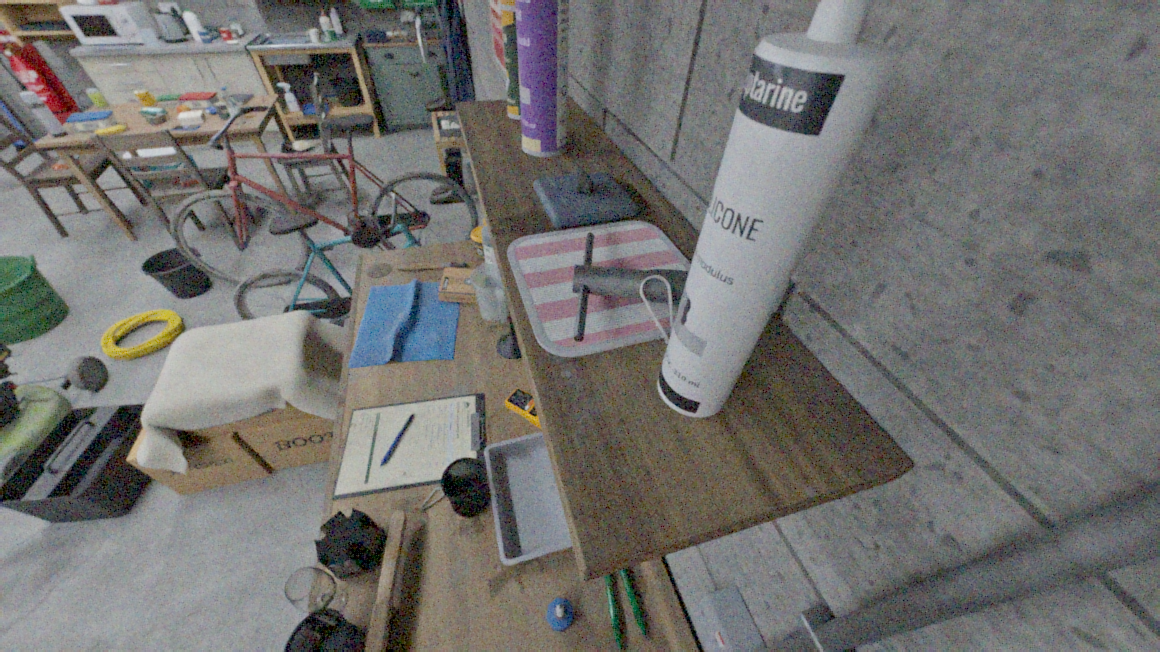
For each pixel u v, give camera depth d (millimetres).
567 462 252
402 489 888
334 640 698
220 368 1493
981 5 191
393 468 916
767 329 340
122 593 1464
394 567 742
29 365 2182
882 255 257
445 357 1156
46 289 2330
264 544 1588
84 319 2436
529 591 758
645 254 409
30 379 2117
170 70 3714
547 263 394
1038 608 210
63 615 1414
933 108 217
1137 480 170
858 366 286
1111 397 173
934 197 223
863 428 274
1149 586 172
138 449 1496
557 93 532
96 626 1395
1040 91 177
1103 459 178
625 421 274
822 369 311
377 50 4147
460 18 2484
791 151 154
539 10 466
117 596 1457
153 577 1501
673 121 462
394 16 4324
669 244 422
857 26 139
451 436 977
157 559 1543
